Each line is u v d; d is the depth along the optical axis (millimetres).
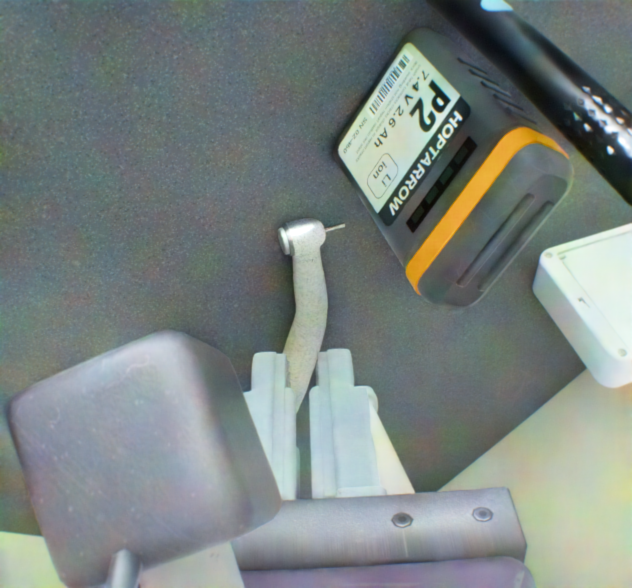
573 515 436
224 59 217
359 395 218
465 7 198
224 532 76
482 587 141
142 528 76
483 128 199
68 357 285
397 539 155
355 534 157
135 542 76
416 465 462
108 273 262
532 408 465
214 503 76
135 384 79
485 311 364
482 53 196
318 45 225
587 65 269
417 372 382
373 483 185
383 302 330
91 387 79
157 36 204
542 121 283
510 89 265
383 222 228
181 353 80
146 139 228
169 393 78
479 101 203
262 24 213
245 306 300
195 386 79
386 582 144
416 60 224
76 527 77
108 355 81
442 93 213
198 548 76
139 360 79
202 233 264
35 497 78
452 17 204
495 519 158
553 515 445
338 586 144
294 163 256
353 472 188
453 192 206
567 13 247
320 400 218
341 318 328
